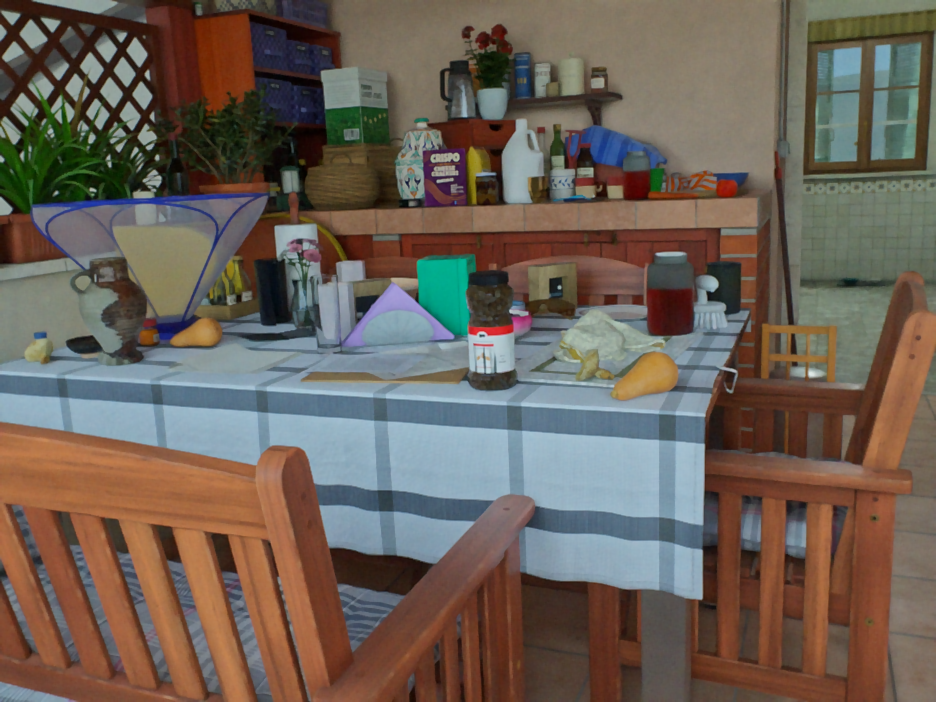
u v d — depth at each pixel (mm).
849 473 1384
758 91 3486
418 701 1038
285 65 3740
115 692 1048
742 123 3533
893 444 1385
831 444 1937
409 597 1046
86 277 2814
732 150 3568
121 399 1665
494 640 1268
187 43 3503
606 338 1651
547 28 3752
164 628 966
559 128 3456
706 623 2155
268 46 3616
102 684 1051
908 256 7592
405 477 1459
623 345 1637
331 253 3268
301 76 3825
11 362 1867
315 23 3951
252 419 1556
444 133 3575
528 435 1358
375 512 1486
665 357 1344
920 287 1570
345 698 849
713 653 1576
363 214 3310
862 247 7716
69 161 2775
